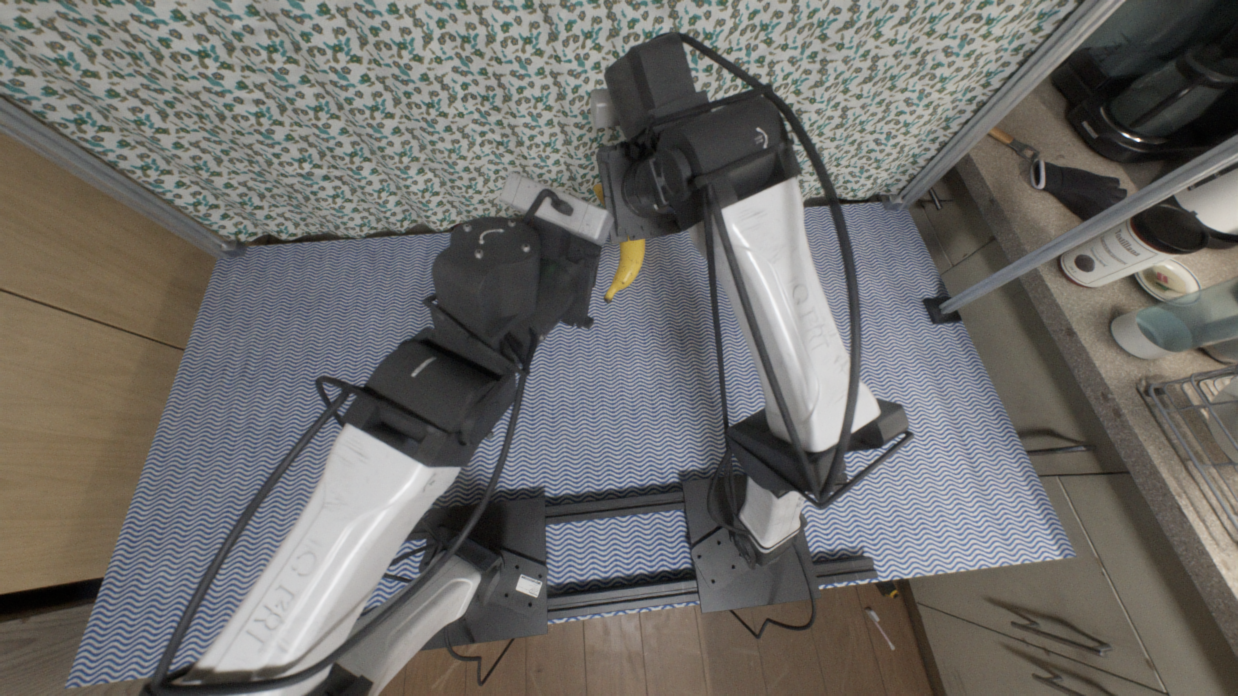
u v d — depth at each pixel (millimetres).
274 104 611
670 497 664
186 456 703
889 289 867
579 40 566
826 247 908
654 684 1206
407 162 729
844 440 217
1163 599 637
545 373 776
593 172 803
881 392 775
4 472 624
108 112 592
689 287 859
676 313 834
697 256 891
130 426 791
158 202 730
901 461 724
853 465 720
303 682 213
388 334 802
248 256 867
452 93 626
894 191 957
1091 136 853
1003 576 898
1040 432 795
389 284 847
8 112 554
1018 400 832
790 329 253
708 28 563
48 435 675
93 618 609
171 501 674
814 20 576
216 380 758
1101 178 805
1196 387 575
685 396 764
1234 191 705
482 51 573
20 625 630
